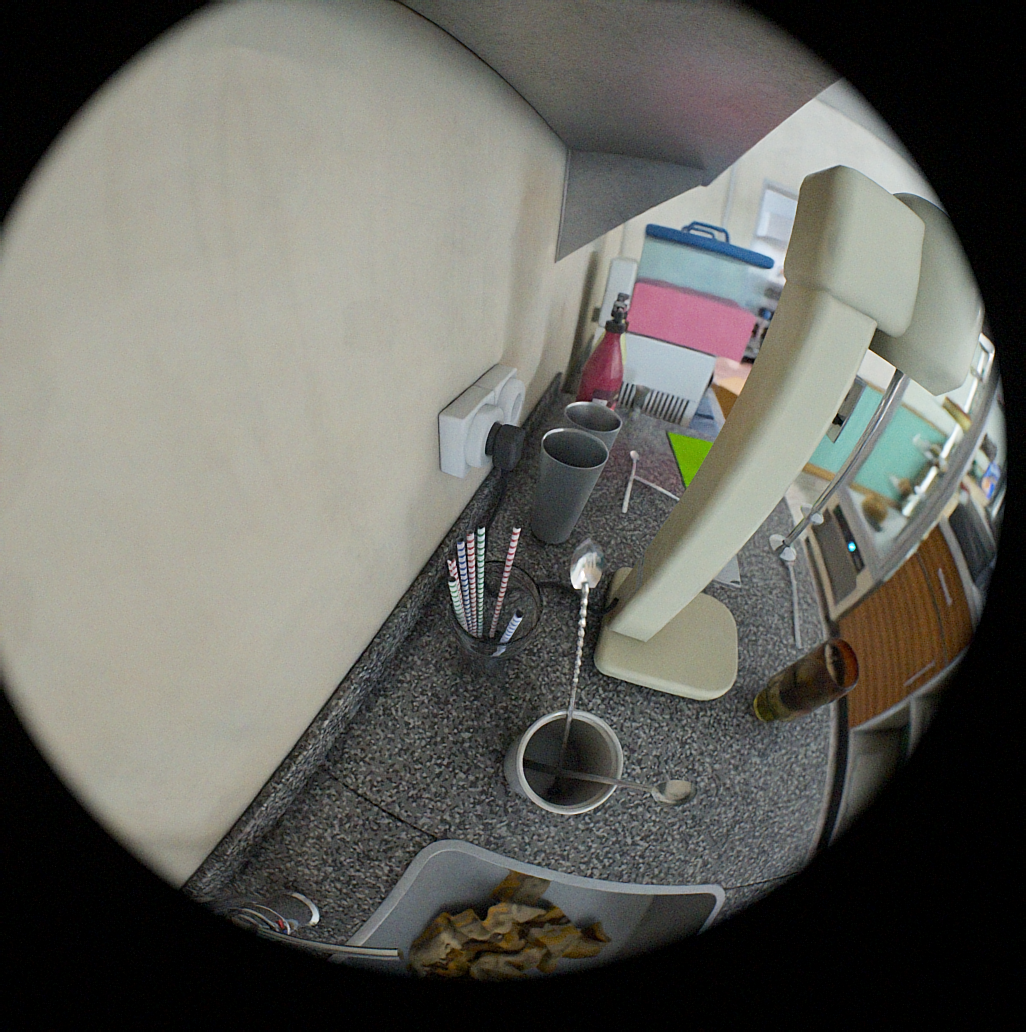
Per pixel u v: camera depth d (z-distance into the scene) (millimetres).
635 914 139
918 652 401
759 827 145
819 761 181
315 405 167
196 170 68
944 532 465
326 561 214
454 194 209
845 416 146
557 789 227
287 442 157
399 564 327
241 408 126
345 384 183
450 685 330
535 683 334
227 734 144
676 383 865
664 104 177
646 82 148
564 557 479
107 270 57
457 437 309
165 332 85
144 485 92
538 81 186
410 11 85
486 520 533
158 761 89
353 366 185
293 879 129
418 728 289
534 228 382
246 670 159
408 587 368
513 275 369
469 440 312
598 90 185
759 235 3231
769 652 332
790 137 961
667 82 137
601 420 521
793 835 108
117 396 75
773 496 181
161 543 102
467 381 345
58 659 51
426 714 302
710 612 364
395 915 161
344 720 273
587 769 229
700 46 75
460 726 294
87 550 71
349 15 65
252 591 156
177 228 73
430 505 356
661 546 285
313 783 226
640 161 371
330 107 97
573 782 238
